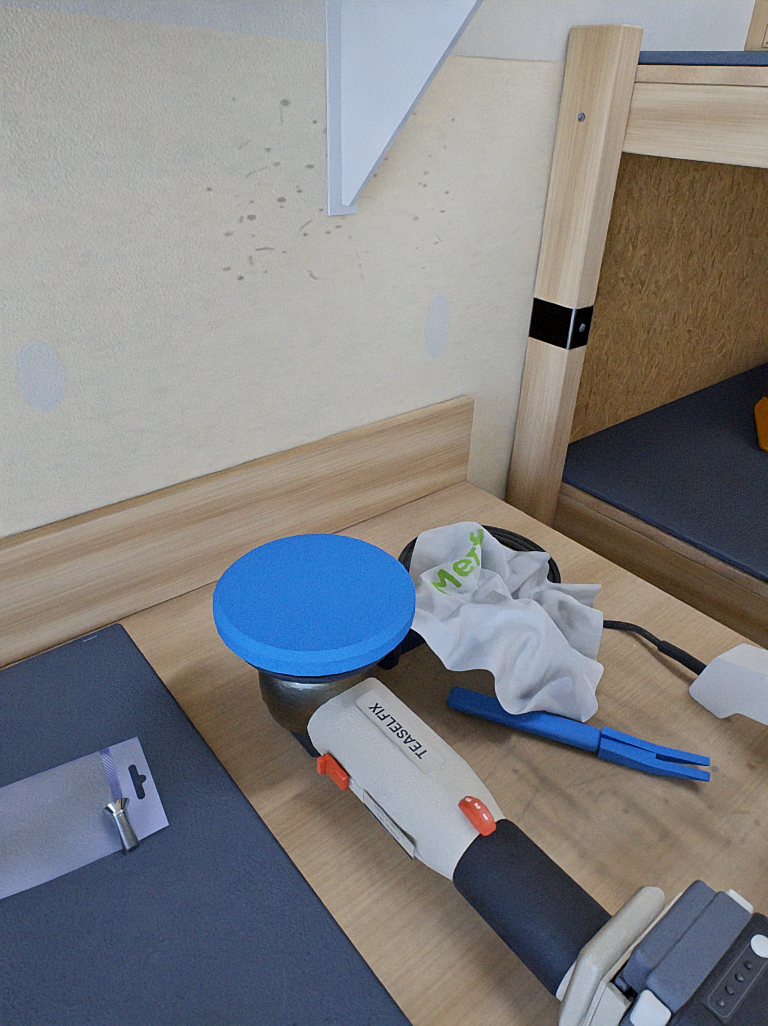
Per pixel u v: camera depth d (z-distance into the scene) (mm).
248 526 682
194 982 371
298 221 597
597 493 901
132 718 523
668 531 835
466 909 420
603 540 914
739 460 987
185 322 571
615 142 712
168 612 646
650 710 560
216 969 377
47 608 581
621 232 879
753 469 965
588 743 517
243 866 427
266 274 599
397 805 422
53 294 498
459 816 407
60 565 572
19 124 442
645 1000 279
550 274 801
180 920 398
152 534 616
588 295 795
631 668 600
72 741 503
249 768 502
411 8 483
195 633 622
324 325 661
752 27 631
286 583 481
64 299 505
